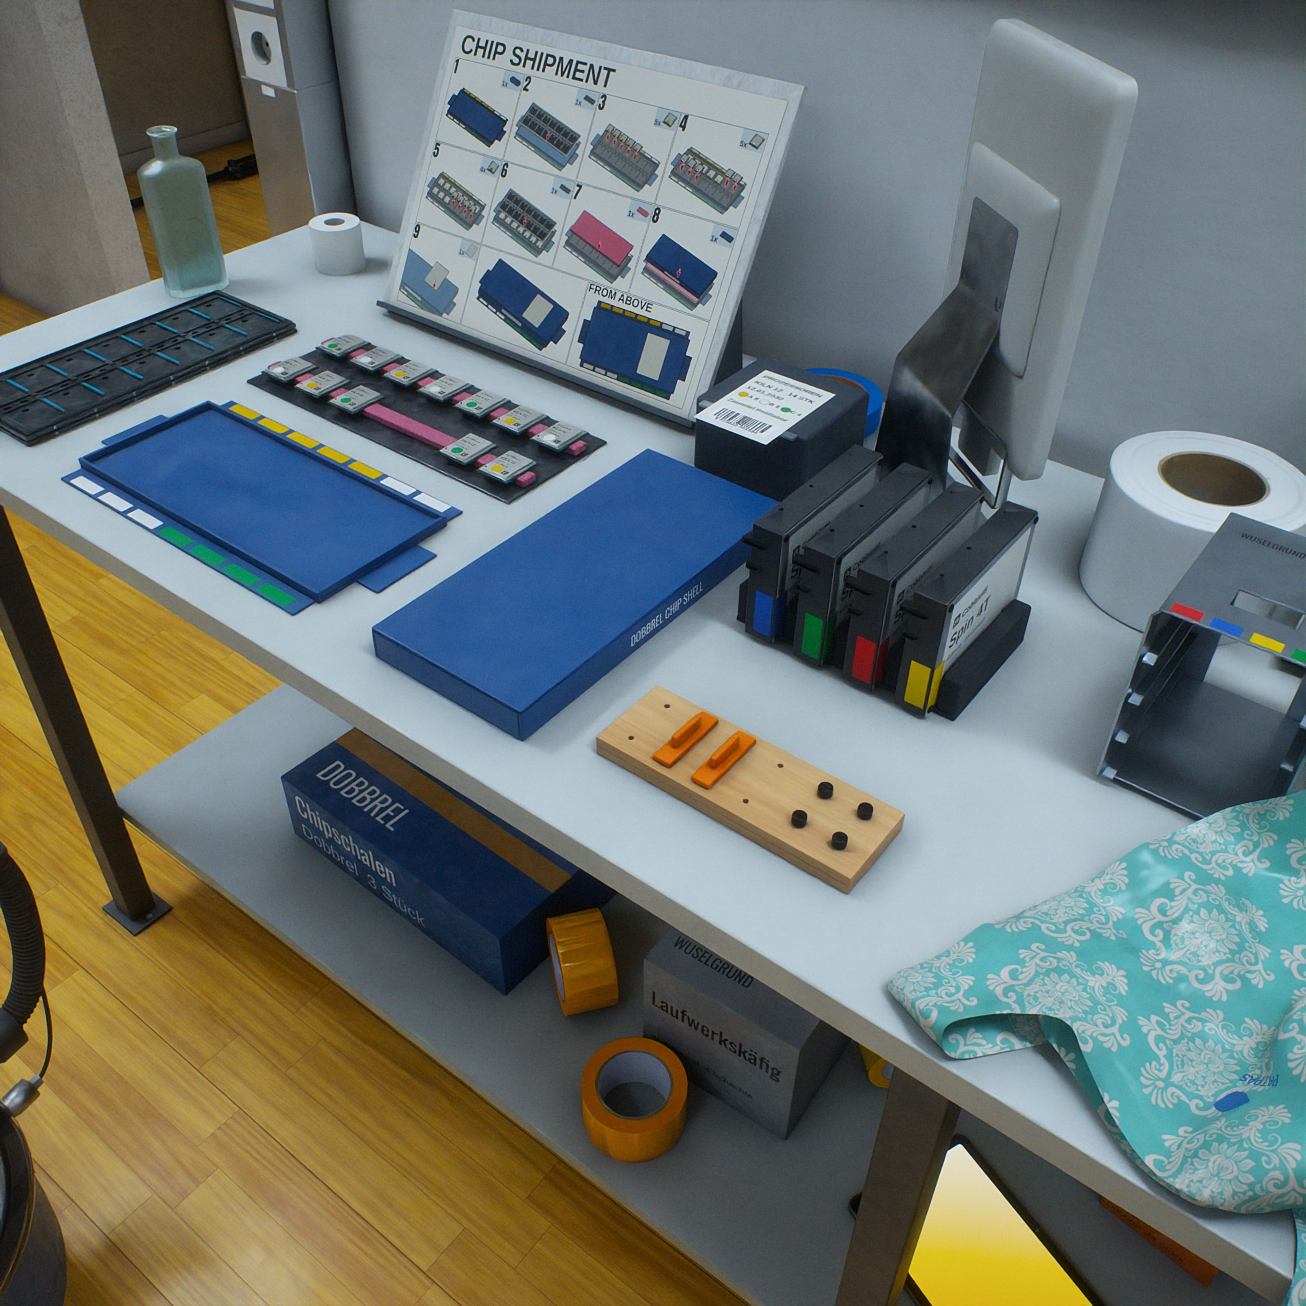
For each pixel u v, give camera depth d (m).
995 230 0.933
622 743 0.845
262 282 1.466
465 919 1.427
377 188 1.620
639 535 1.016
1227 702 0.902
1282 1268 0.595
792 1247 1.241
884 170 1.167
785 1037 1.228
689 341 1.192
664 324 1.206
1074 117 0.832
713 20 1.198
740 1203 1.275
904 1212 0.859
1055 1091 0.665
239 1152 1.517
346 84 1.557
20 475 1.127
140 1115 1.553
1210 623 0.744
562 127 1.251
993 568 0.874
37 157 2.957
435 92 1.335
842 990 0.713
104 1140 1.526
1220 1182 0.602
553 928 1.404
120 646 2.263
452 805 1.551
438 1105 1.570
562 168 1.255
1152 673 0.813
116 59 4.022
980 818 0.818
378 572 1.016
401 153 1.559
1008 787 0.841
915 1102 0.782
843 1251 1.239
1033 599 1.006
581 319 1.257
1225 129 0.972
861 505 0.916
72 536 1.067
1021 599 1.006
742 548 1.024
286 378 1.252
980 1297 1.198
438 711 0.890
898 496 0.926
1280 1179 0.592
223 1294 1.388
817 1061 1.310
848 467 0.957
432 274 1.357
